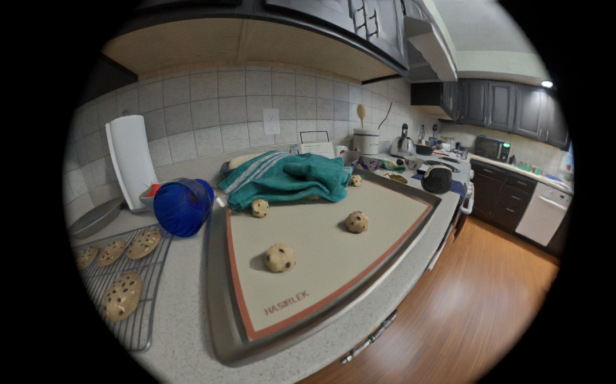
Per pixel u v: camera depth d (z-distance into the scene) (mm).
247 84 446
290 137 626
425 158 828
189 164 410
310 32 279
